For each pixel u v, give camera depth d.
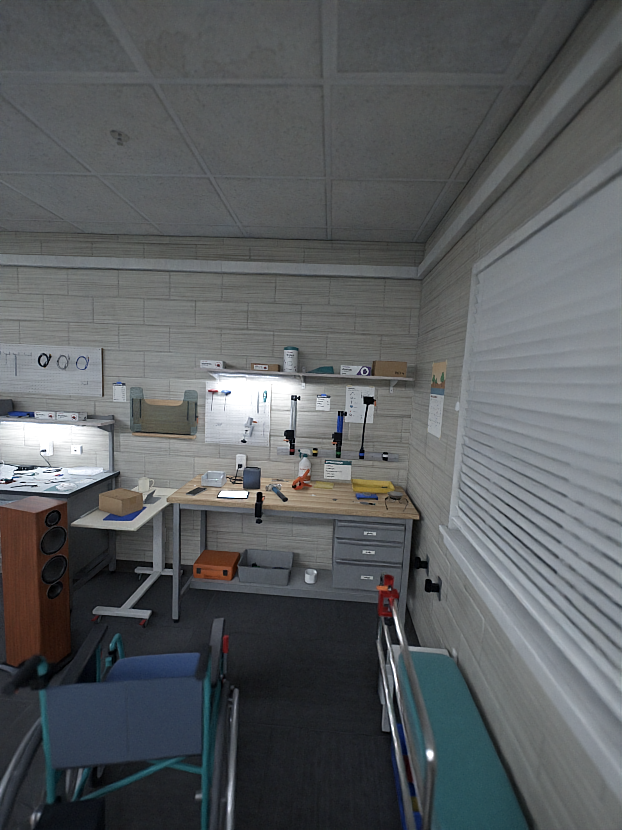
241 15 1.030
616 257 0.864
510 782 1.150
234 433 2.867
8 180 2.029
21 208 2.389
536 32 1.044
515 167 1.254
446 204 2.063
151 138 1.599
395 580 2.350
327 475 2.880
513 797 1.051
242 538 2.981
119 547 3.058
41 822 1.035
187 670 1.423
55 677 2.000
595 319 0.925
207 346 2.831
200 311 2.806
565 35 1.043
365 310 2.732
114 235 2.783
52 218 2.528
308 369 2.804
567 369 1.017
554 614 1.034
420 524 2.380
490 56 1.133
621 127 0.835
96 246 2.800
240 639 2.351
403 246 2.668
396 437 2.819
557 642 0.969
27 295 2.872
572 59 1.030
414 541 2.518
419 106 1.339
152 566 3.051
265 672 2.100
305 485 2.688
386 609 1.436
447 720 1.276
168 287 2.800
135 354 2.871
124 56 1.196
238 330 2.804
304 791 1.508
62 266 2.794
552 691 0.948
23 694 1.888
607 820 0.770
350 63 1.182
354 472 2.868
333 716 1.848
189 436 2.853
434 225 2.346
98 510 2.399
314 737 1.735
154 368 2.874
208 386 2.839
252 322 2.791
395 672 1.263
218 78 1.261
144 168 1.841
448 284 2.058
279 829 1.378
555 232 1.124
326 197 2.063
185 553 3.026
